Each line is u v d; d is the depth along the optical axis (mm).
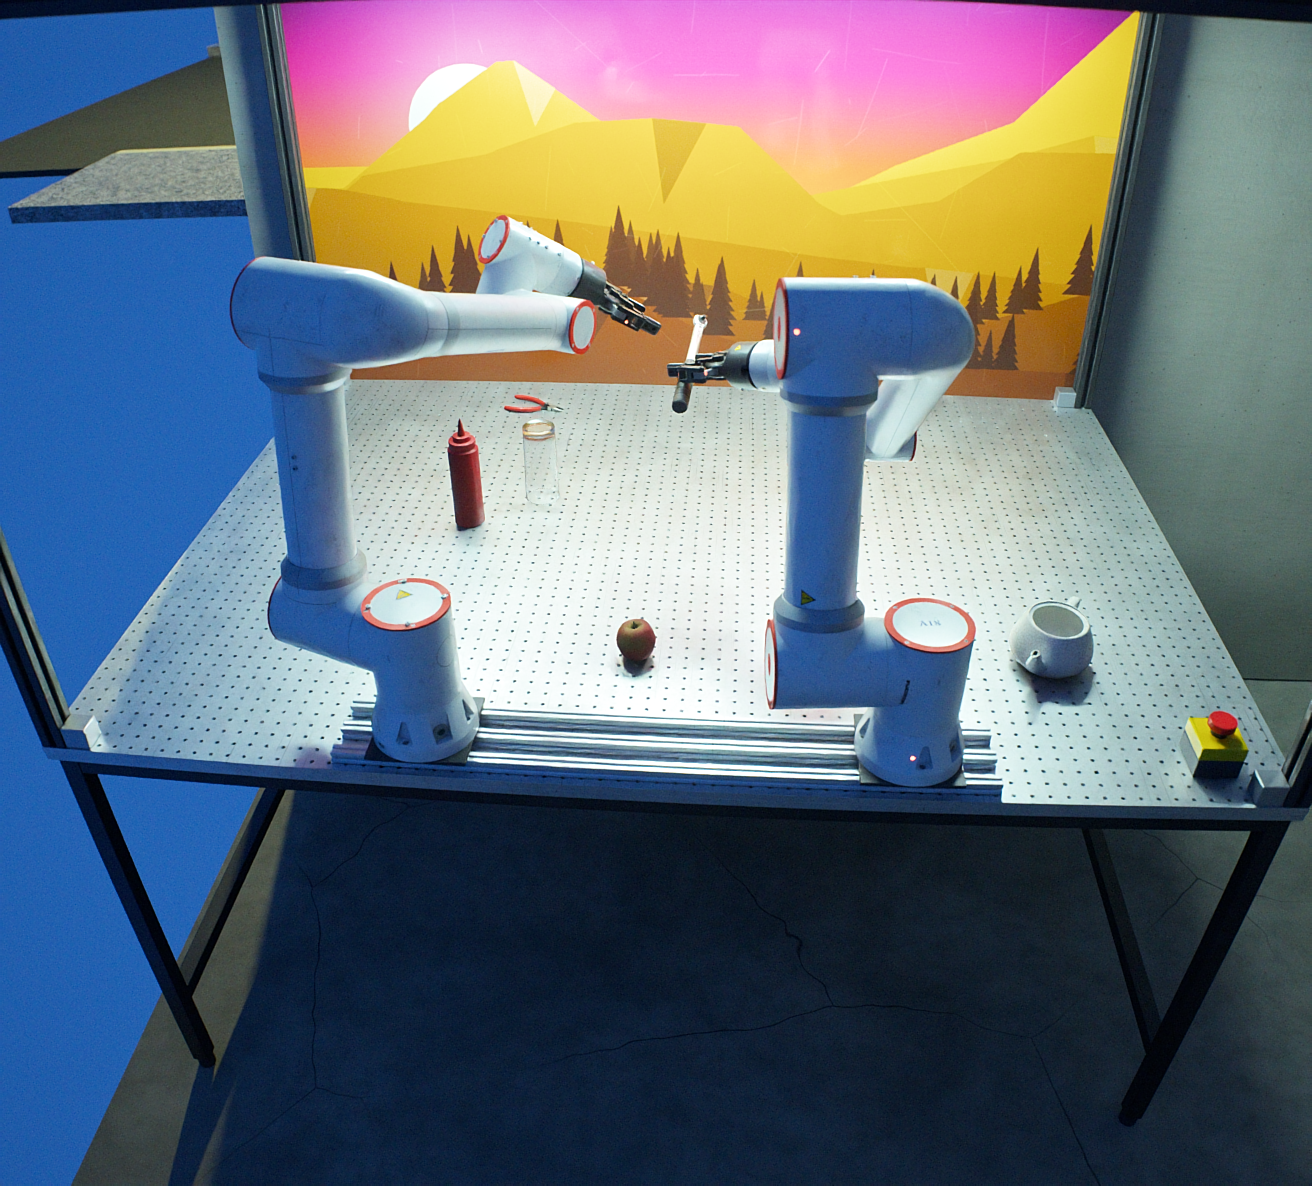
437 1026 2132
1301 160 2216
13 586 1424
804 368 1247
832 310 1217
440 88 2234
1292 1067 2001
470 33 2167
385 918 2356
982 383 2506
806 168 2271
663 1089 2018
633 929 2334
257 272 1291
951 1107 1971
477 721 1554
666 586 1894
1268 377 2495
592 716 1588
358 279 1252
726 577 1915
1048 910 2351
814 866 2475
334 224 2414
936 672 1368
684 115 2231
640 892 2419
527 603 1855
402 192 2364
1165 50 2125
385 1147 1914
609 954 2280
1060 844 2510
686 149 2270
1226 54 2116
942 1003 2163
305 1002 2172
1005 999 2165
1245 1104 1943
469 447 1970
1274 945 2243
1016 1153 1888
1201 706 1619
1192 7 917
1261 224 2301
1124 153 2154
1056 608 1718
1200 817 1456
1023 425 2403
